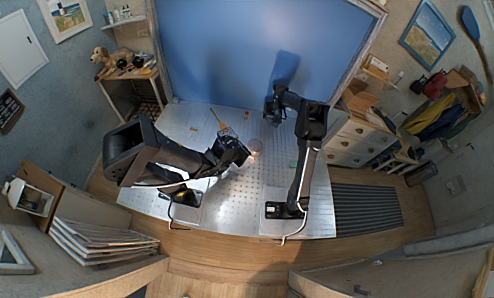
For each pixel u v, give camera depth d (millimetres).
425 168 1183
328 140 1188
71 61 684
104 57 910
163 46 581
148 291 722
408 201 1335
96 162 1249
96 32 810
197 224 491
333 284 540
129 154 195
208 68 684
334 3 322
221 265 950
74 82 792
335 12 351
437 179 1201
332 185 1445
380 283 361
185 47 588
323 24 408
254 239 1098
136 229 1010
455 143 878
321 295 497
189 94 847
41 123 548
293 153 740
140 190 546
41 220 290
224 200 571
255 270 943
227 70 685
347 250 1023
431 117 734
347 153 1288
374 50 701
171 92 825
